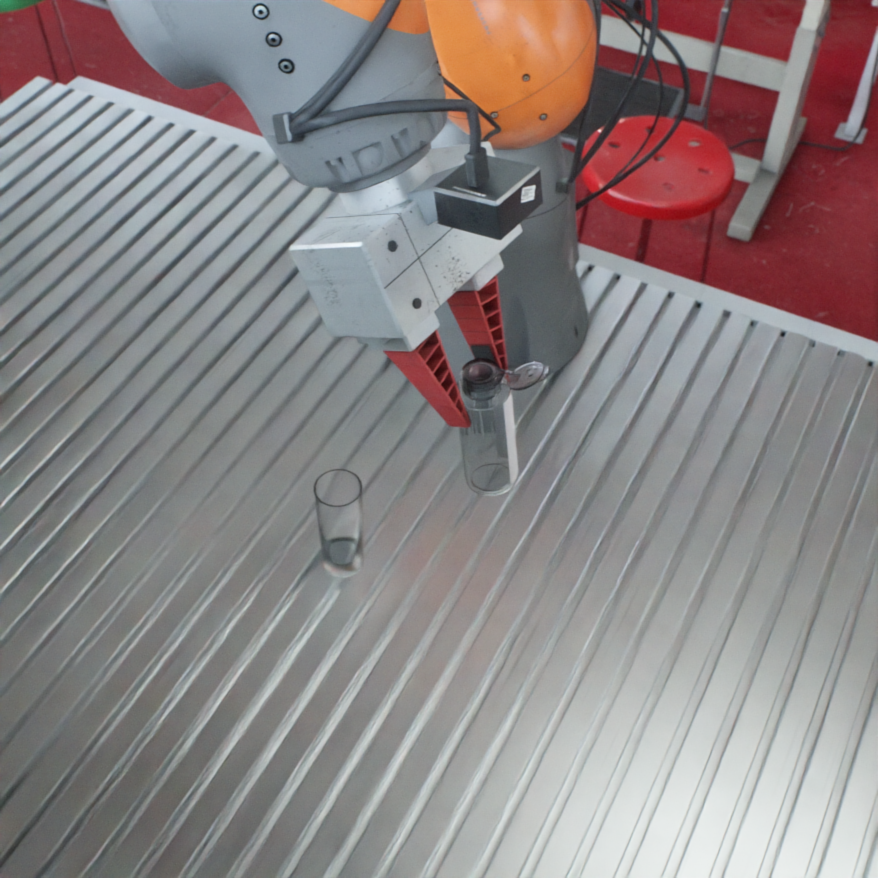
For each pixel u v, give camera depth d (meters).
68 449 1.225
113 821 0.969
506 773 1.001
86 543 1.151
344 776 1.010
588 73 1.037
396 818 0.974
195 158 1.565
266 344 1.342
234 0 0.570
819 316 2.707
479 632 1.091
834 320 2.699
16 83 3.270
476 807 0.981
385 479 1.205
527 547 1.167
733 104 3.252
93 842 0.957
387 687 1.052
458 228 0.635
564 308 1.279
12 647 1.073
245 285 1.392
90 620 1.092
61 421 1.250
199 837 0.961
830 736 1.027
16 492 1.191
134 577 1.124
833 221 2.930
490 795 0.988
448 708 1.039
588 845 0.974
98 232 1.450
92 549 1.144
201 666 1.077
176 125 1.597
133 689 1.051
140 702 1.039
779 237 2.887
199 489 1.194
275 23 0.578
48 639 1.088
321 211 1.496
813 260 2.833
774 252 2.851
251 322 1.363
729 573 1.136
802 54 2.734
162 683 1.051
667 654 1.083
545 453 1.246
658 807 0.983
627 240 2.872
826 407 1.278
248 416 1.258
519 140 1.045
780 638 1.090
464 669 1.065
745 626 1.098
